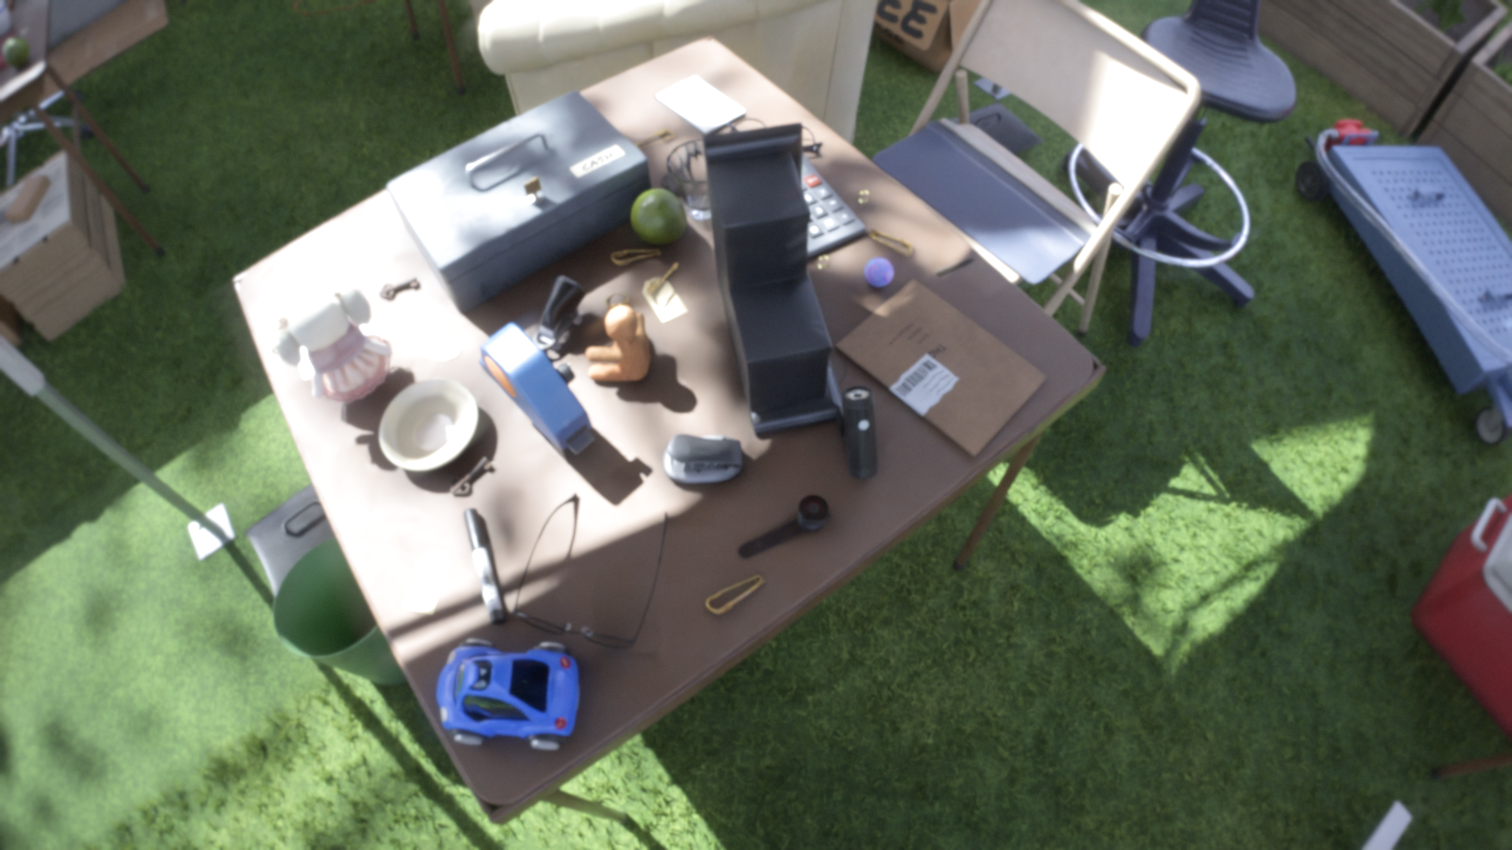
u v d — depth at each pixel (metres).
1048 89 1.381
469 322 0.979
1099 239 1.359
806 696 1.448
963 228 1.422
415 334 0.970
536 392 0.802
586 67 1.602
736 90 1.210
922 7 2.203
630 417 0.915
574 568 0.824
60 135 1.533
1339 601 1.532
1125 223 1.911
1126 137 1.294
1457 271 1.811
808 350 0.821
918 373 0.944
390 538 0.834
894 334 0.972
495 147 1.015
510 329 0.819
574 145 1.015
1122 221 1.915
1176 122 1.206
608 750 0.757
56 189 1.749
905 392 0.931
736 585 0.815
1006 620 1.520
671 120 1.172
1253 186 2.155
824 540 0.845
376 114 2.246
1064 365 0.961
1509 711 1.328
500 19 1.481
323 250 1.043
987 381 0.941
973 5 2.205
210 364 1.787
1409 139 2.369
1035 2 1.338
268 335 0.969
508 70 1.582
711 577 0.823
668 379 0.941
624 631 0.792
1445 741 1.352
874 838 1.317
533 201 0.959
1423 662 1.443
